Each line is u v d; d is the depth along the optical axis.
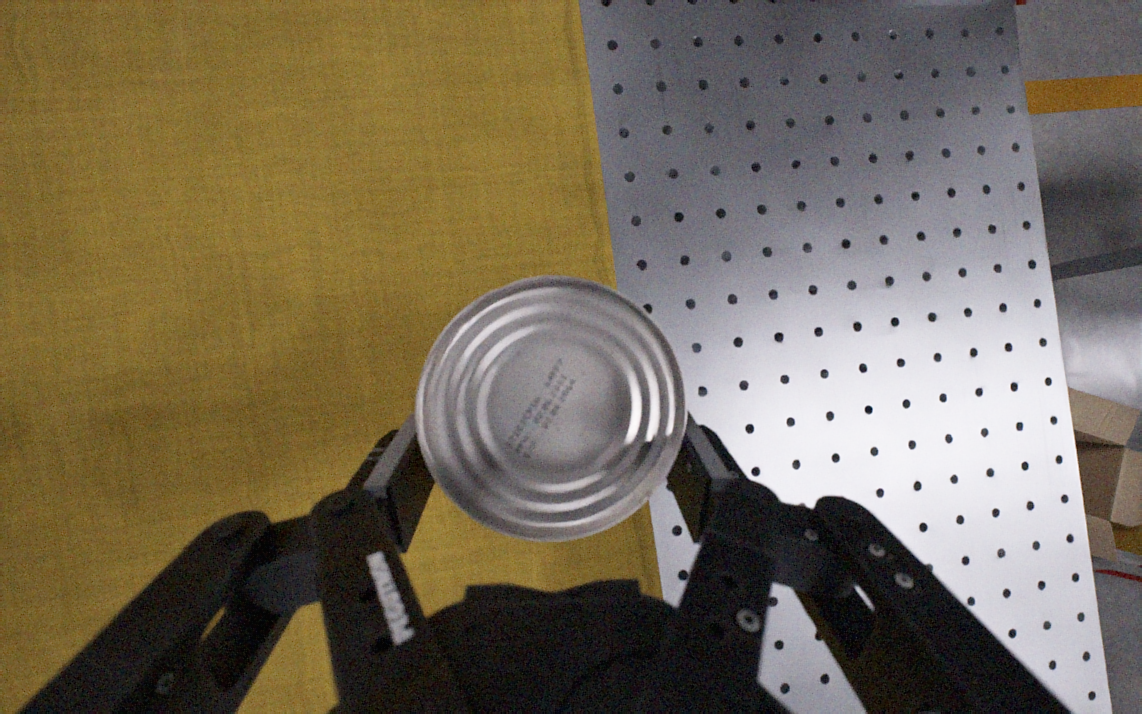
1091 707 0.246
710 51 0.226
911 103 0.240
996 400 0.243
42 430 0.183
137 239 0.190
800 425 0.228
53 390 0.183
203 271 0.193
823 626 0.083
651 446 0.114
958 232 0.244
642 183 0.220
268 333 0.195
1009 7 0.250
